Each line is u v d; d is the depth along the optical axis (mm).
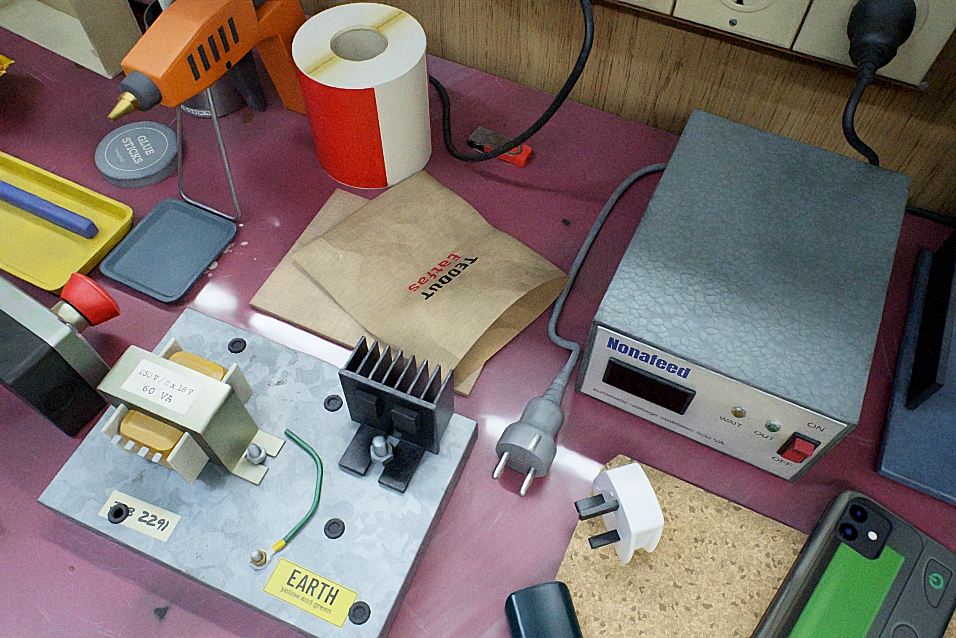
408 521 417
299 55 526
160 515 418
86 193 570
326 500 423
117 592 421
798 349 404
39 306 434
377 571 402
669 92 605
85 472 432
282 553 407
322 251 539
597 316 415
